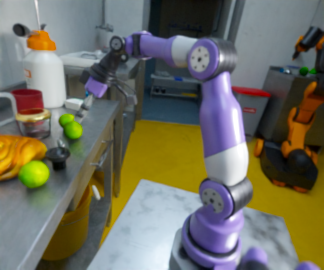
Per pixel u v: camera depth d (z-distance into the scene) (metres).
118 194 1.470
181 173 1.856
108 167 1.043
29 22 0.927
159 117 3.110
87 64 1.076
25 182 0.363
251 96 2.365
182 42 0.345
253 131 2.586
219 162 0.319
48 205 0.354
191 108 3.737
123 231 0.505
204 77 0.315
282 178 1.785
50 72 0.712
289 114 2.055
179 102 4.009
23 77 0.923
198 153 2.232
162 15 4.542
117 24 2.348
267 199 1.669
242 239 0.526
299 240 1.335
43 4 1.024
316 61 1.695
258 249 0.181
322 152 2.650
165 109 3.502
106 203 1.136
